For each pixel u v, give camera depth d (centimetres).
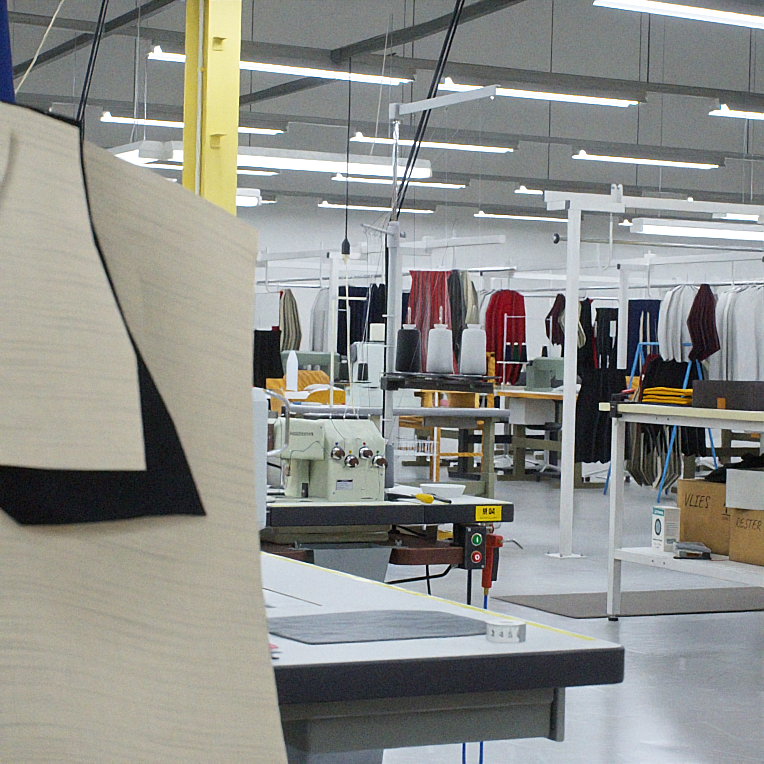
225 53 913.5
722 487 794.3
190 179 938.1
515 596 881.3
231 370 135.2
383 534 411.6
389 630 216.6
